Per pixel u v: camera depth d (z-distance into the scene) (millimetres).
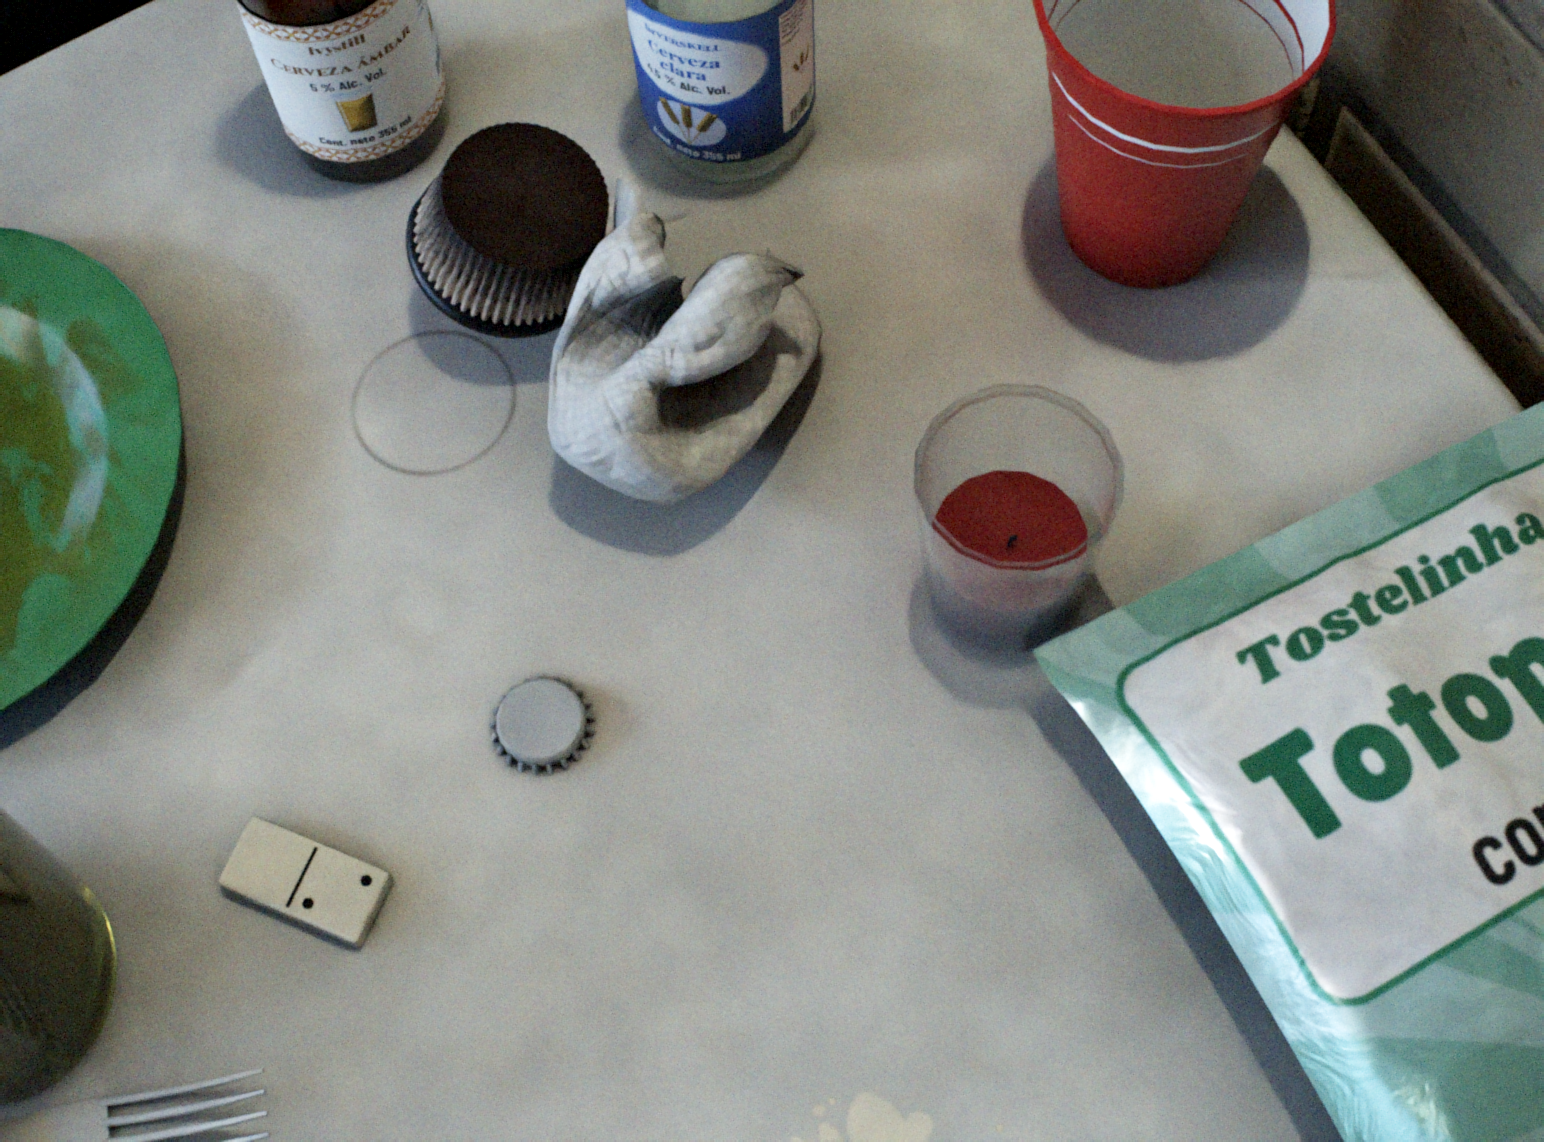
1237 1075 563
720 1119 565
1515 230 660
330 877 593
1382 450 648
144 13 756
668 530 647
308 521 654
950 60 725
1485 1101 501
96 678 633
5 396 677
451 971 587
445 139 720
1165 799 564
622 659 628
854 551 641
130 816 612
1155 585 631
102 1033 582
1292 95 570
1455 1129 501
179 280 699
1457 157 670
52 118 736
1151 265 661
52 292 679
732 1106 567
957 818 601
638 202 626
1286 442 651
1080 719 613
